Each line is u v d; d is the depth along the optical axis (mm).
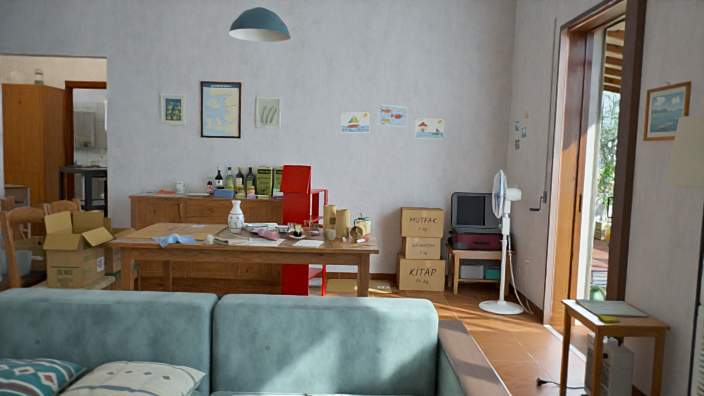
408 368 2068
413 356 2064
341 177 5604
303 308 2059
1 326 2040
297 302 2104
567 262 4283
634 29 3061
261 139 5564
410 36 5487
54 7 5433
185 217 5203
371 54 5500
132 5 5438
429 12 5469
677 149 2142
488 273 5249
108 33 5460
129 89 5509
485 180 5620
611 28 4152
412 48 5498
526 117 5038
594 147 4287
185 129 5549
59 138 7287
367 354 2061
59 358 2053
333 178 5604
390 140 5576
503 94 5545
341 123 5556
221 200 5178
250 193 5359
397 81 5525
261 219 5209
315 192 4673
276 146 5571
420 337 2058
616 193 3212
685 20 2677
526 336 4051
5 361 1880
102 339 2048
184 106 5513
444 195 5629
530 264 4794
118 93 5512
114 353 2053
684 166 2096
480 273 5243
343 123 5556
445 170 5607
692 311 2559
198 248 3233
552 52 4393
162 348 2053
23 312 2036
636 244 3069
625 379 2734
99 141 10258
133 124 5540
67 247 3223
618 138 3221
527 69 5052
